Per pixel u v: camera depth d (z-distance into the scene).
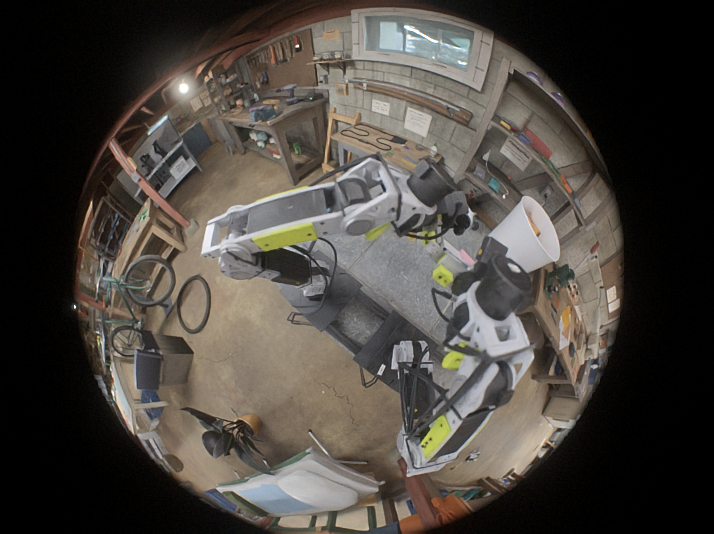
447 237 0.726
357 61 0.650
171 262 1.572
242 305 1.369
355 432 0.963
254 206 0.223
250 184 1.922
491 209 1.013
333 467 0.542
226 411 0.975
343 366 1.187
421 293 0.641
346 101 1.098
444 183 0.178
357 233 0.233
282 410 1.038
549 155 0.280
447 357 0.194
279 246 0.230
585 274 0.354
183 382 0.972
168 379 0.761
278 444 0.885
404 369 0.339
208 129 2.320
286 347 1.244
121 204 1.072
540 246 0.316
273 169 1.998
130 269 0.587
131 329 0.640
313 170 1.928
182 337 1.214
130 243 0.772
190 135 2.016
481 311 0.147
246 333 1.280
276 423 0.982
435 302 0.235
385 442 0.905
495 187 0.652
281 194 0.224
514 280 0.114
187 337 1.233
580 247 0.366
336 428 0.982
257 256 0.276
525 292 0.102
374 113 1.073
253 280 1.450
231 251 0.200
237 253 0.209
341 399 1.086
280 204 0.220
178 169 1.900
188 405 0.911
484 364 0.102
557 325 0.467
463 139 0.781
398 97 0.795
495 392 0.099
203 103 1.792
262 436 0.908
